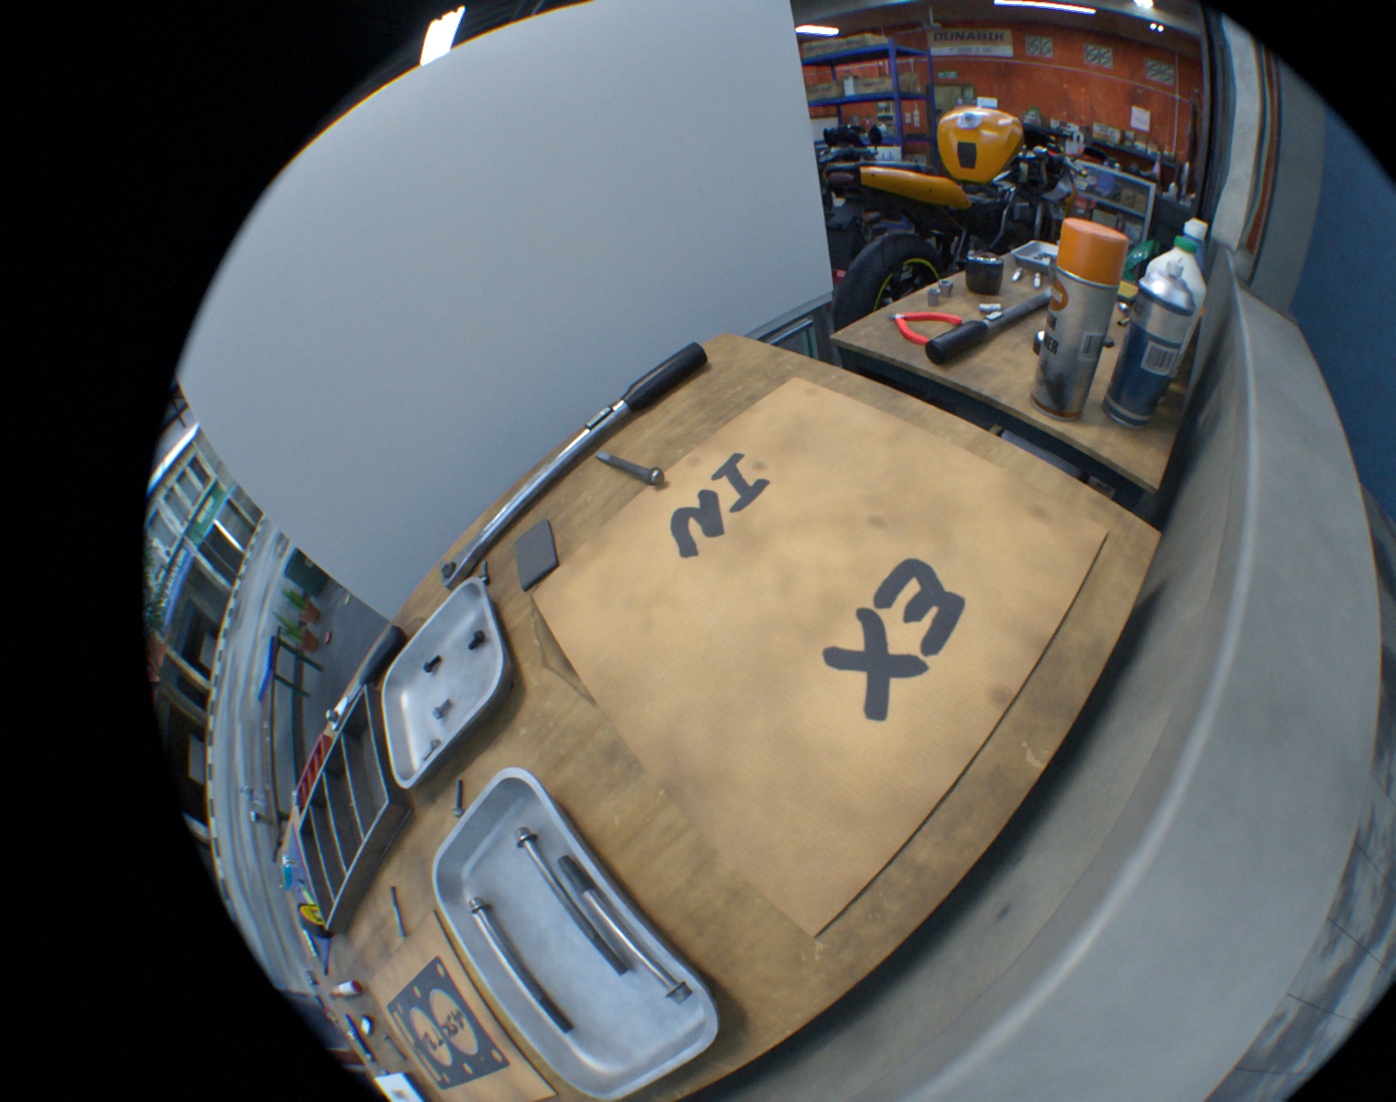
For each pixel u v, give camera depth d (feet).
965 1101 0.192
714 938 0.575
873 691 0.787
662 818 0.703
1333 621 0.391
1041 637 0.799
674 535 1.040
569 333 1.439
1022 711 0.742
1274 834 0.275
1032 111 9.097
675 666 0.855
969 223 3.889
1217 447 0.986
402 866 0.592
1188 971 0.221
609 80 0.660
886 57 5.935
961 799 0.675
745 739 0.763
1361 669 0.329
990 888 0.690
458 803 0.692
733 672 0.836
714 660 0.854
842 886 0.608
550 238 1.082
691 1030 0.448
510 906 0.577
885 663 0.813
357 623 4.699
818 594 0.907
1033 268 2.123
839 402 1.244
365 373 0.773
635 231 1.334
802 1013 0.486
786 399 1.284
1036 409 1.363
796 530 1.002
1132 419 1.253
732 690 0.816
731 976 0.532
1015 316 1.690
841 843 0.649
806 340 2.732
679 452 1.232
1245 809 0.310
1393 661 2.174
